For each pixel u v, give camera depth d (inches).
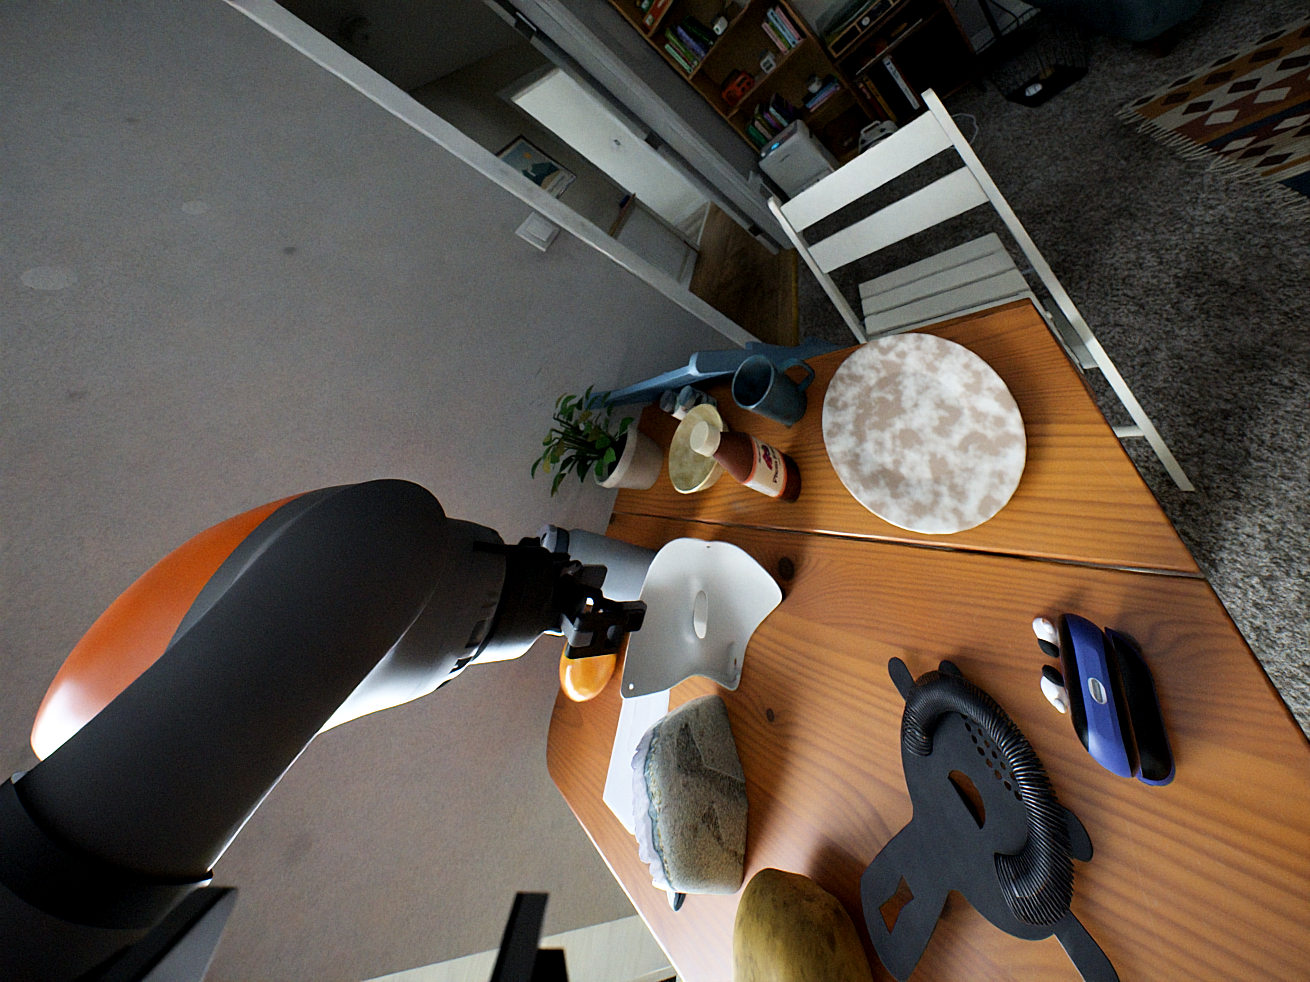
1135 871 7.12
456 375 25.59
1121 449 10.37
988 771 8.83
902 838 8.85
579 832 19.94
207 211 20.97
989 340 14.65
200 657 5.94
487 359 27.38
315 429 20.03
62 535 14.33
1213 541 22.90
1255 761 6.88
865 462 15.18
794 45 68.81
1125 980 6.66
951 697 9.57
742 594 15.53
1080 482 10.59
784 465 16.99
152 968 2.11
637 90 61.41
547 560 12.80
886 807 9.85
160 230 19.47
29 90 18.63
